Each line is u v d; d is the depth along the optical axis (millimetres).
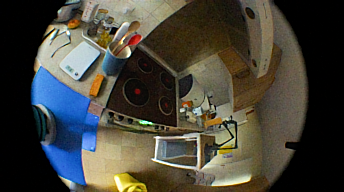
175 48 673
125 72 454
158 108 574
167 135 1700
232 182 850
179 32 538
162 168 1189
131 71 494
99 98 282
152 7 349
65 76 140
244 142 1480
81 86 215
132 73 496
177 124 675
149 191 685
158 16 420
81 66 212
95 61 295
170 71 868
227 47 593
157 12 390
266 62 213
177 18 433
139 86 500
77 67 193
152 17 423
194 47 652
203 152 801
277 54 182
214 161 1822
